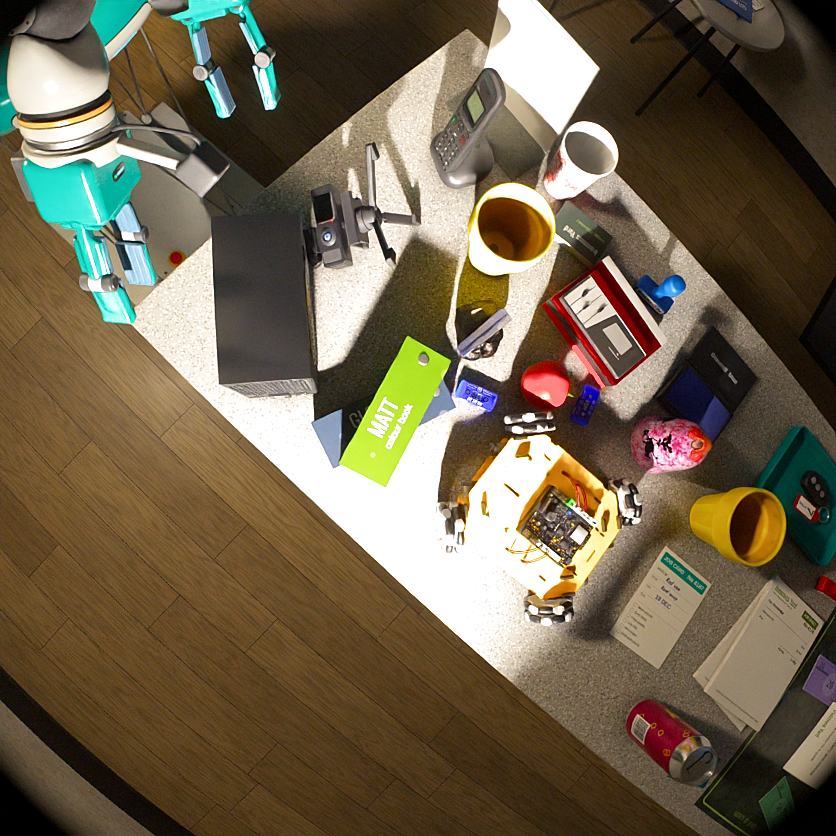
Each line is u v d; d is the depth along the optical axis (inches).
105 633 53.39
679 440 23.38
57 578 52.92
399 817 57.26
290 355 17.87
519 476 23.21
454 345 25.04
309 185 24.39
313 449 23.54
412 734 58.35
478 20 66.75
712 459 27.09
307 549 57.95
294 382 18.80
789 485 27.76
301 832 55.17
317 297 24.07
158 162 11.78
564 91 21.08
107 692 52.85
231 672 55.47
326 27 62.88
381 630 58.68
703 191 70.86
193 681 54.66
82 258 13.20
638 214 27.39
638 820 62.42
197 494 56.34
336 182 24.62
